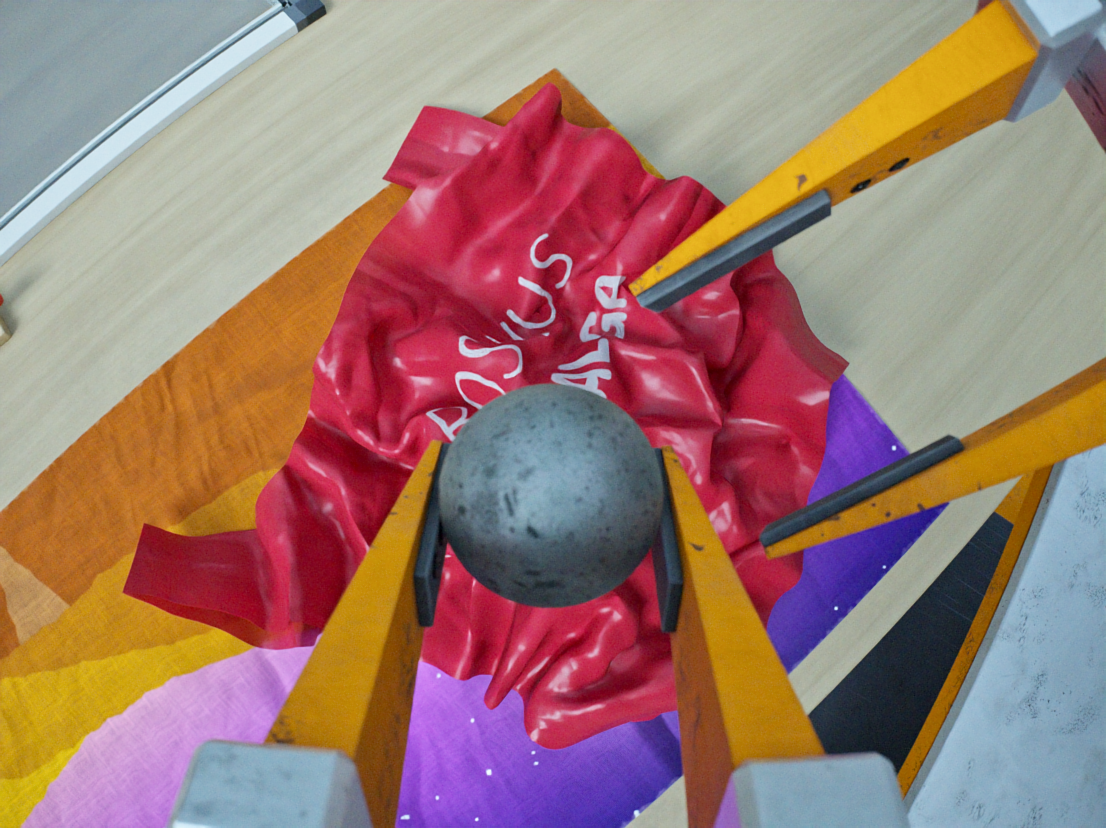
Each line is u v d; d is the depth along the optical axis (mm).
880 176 115
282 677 332
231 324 356
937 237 391
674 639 111
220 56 372
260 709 329
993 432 102
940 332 382
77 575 332
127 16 381
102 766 318
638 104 391
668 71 395
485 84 387
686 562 104
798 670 349
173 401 348
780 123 395
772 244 117
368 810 77
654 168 383
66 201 357
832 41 408
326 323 359
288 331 357
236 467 346
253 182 370
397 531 107
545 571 104
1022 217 398
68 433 344
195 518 340
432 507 117
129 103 365
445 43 390
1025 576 500
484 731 334
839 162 102
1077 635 496
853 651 352
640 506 107
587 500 102
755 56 401
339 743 73
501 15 395
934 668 892
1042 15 84
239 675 330
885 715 878
